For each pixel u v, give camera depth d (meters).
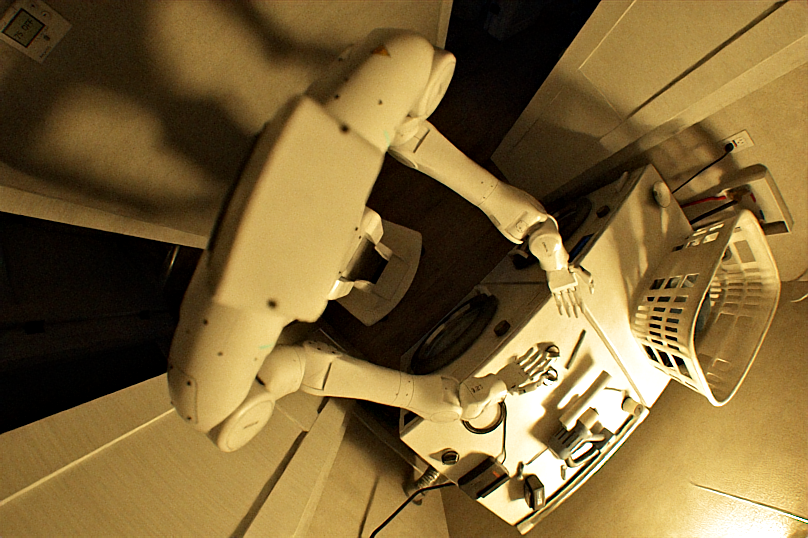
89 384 0.893
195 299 0.185
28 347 0.617
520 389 0.581
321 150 0.131
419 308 1.709
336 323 1.704
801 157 0.374
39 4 0.188
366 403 1.611
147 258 1.268
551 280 0.626
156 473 0.274
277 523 0.355
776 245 0.567
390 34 0.203
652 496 0.571
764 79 0.313
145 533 0.193
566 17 1.659
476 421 0.721
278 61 0.804
